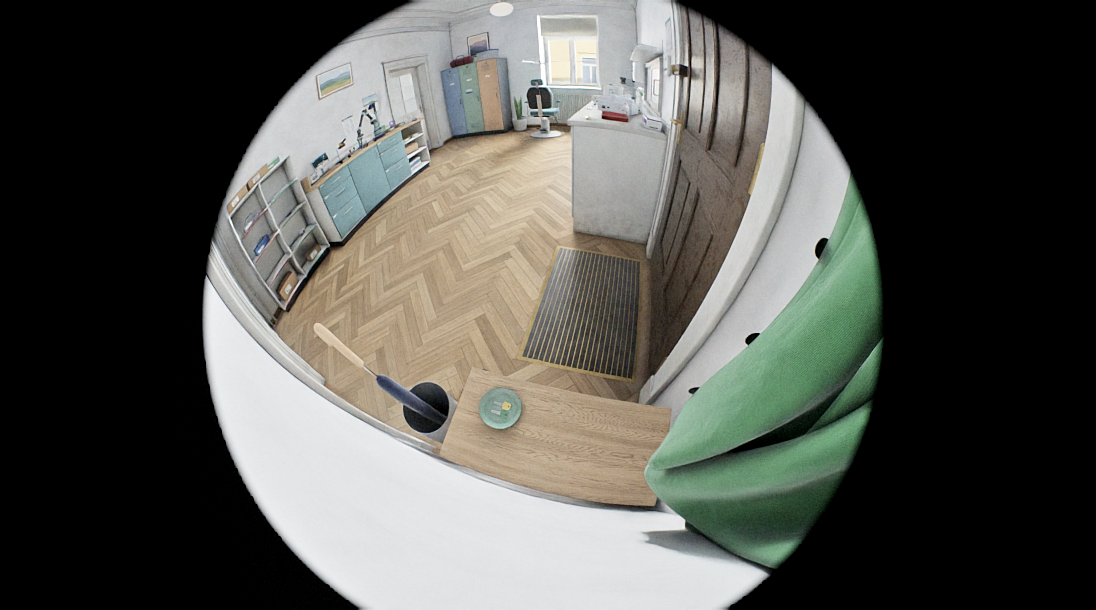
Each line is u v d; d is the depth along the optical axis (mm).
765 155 259
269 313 1535
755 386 114
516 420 685
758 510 93
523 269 1740
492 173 2769
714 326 563
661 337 1134
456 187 2625
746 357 142
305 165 1501
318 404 296
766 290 339
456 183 2700
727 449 131
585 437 662
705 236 705
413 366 1356
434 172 3076
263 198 938
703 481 141
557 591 59
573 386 1261
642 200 1564
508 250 1865
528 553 111
